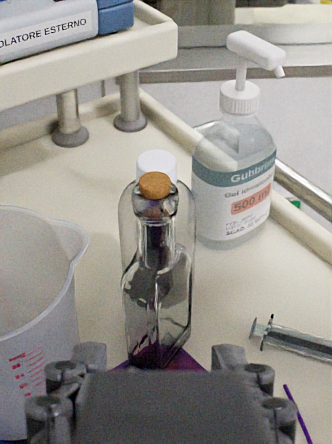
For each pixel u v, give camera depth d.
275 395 0.403
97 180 0.612
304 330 0.458
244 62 0.466
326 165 1.049
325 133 1.011
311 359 0.433
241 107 0.473
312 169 1.047
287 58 0.943
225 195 0.493
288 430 0.162
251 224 0.530
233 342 0.444
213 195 0.494
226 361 0.208
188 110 0.932
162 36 0.481
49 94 0.434
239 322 0.463
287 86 0.945
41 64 0.418
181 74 0.892
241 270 0.514
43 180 0.605
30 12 0.427
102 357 0.211
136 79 0.674
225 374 0.109
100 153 0.654
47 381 0.186
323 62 0.939
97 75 0.455
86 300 0.471
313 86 0.955
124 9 0.479
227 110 0.477
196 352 0.434
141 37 0.468
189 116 0.938
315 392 0.406
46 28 0.436
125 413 0.088
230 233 0.518
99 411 0.088
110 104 0.721
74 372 0.186
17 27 0.419
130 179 0.617
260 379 0.192
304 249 0.541
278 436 0.148
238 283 0.500
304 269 0.519
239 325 0.460
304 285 0.502
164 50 0.489
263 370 0.197
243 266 0.518
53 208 0.568
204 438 0.081
